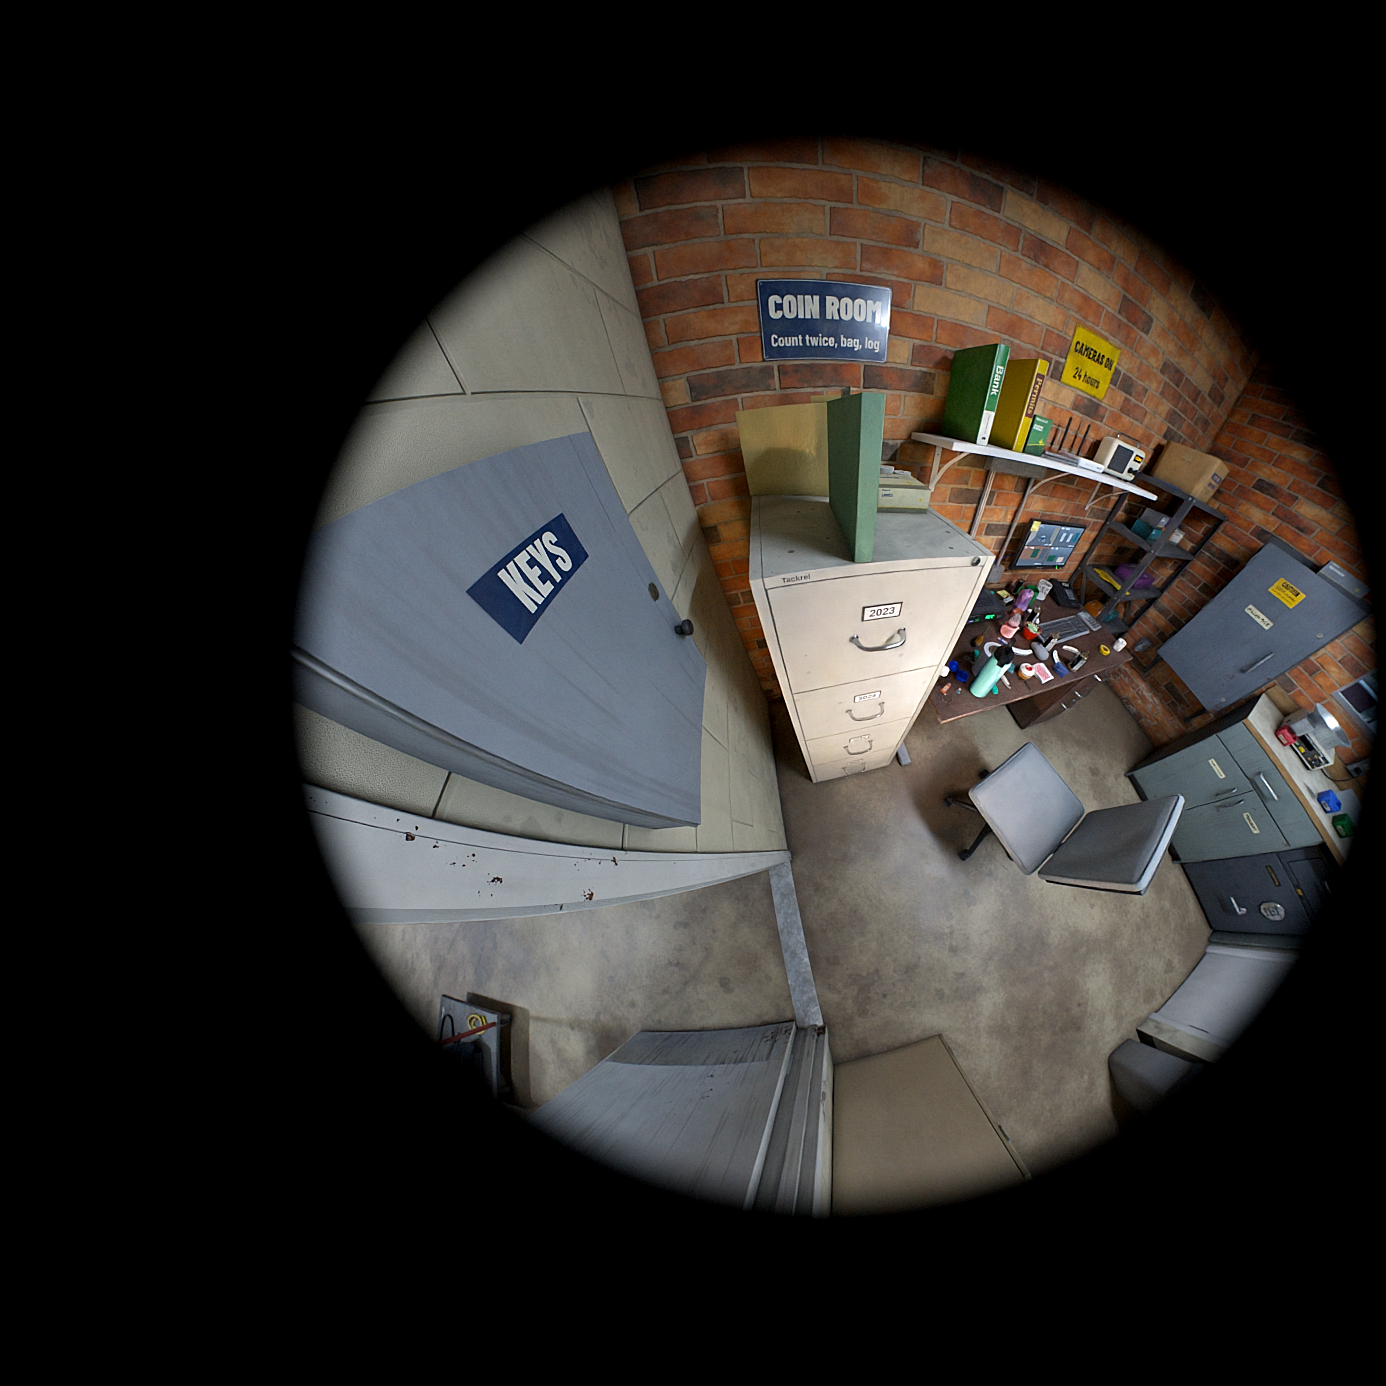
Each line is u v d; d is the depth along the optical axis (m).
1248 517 0.585
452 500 0.062
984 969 0.808
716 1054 0.507
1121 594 1.090
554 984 0.635
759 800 0.943
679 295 0.287
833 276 0.317
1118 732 1.514
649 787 0.226
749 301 0.337
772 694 1.718
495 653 0.094
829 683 0.653
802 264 0.287
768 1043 0.572
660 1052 0.485
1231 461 0.562
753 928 0.974
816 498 0.629
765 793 1.073
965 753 1.518
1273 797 0.444
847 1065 0.574
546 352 0.131
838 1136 0.277
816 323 0.403
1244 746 0.596
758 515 0.560
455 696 0.069
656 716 0.272
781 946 0.928
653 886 0.247
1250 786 0.552
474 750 0.075
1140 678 1.497
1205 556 0.880
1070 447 0.733
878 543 0.447
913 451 0.735
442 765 0.079
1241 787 0.593
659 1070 0.396
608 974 0.739
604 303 0.186
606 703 0.191
